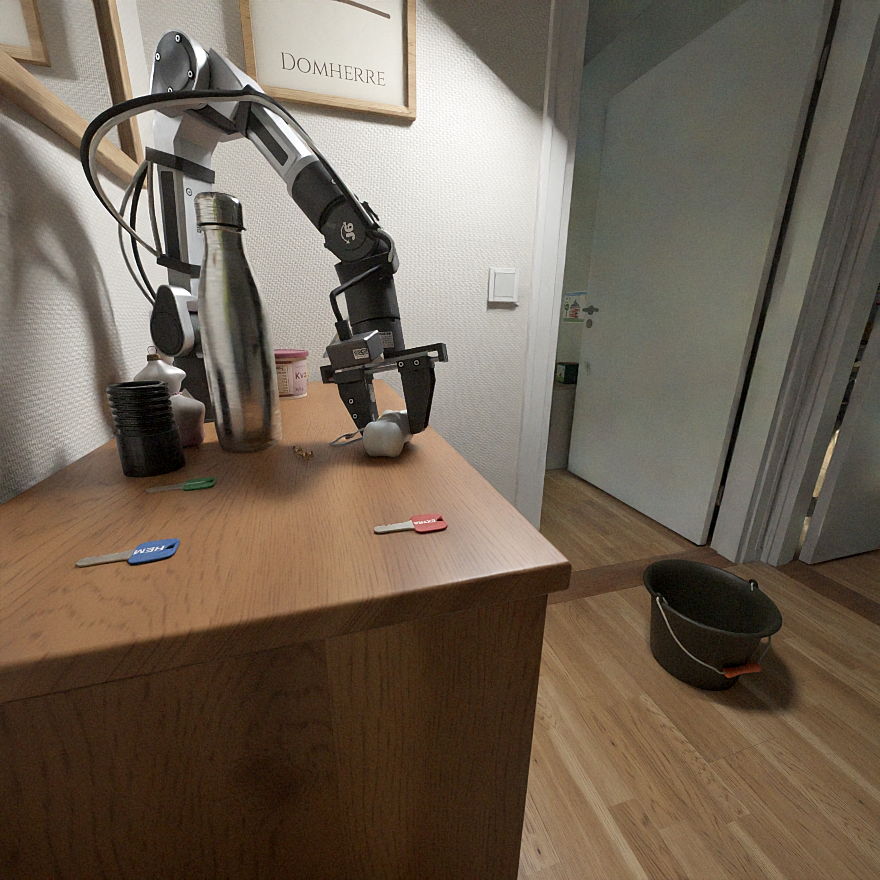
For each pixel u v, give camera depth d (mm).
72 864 213
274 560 245
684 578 1241
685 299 1707
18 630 189
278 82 781
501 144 932
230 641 195
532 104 926
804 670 1137
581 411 2425
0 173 361
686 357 1725
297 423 561
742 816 800
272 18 752
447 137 896
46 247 415
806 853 745
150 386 357
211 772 221
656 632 1140
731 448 1753
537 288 1039
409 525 283
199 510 307
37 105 384
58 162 446
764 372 1466
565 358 2897
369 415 459
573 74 921
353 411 463
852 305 1321
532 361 1095
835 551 1640
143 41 715
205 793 224
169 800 219
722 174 1518
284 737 228
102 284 519
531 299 1049
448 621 238
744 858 738
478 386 1090
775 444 1480
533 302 1046
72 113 439
